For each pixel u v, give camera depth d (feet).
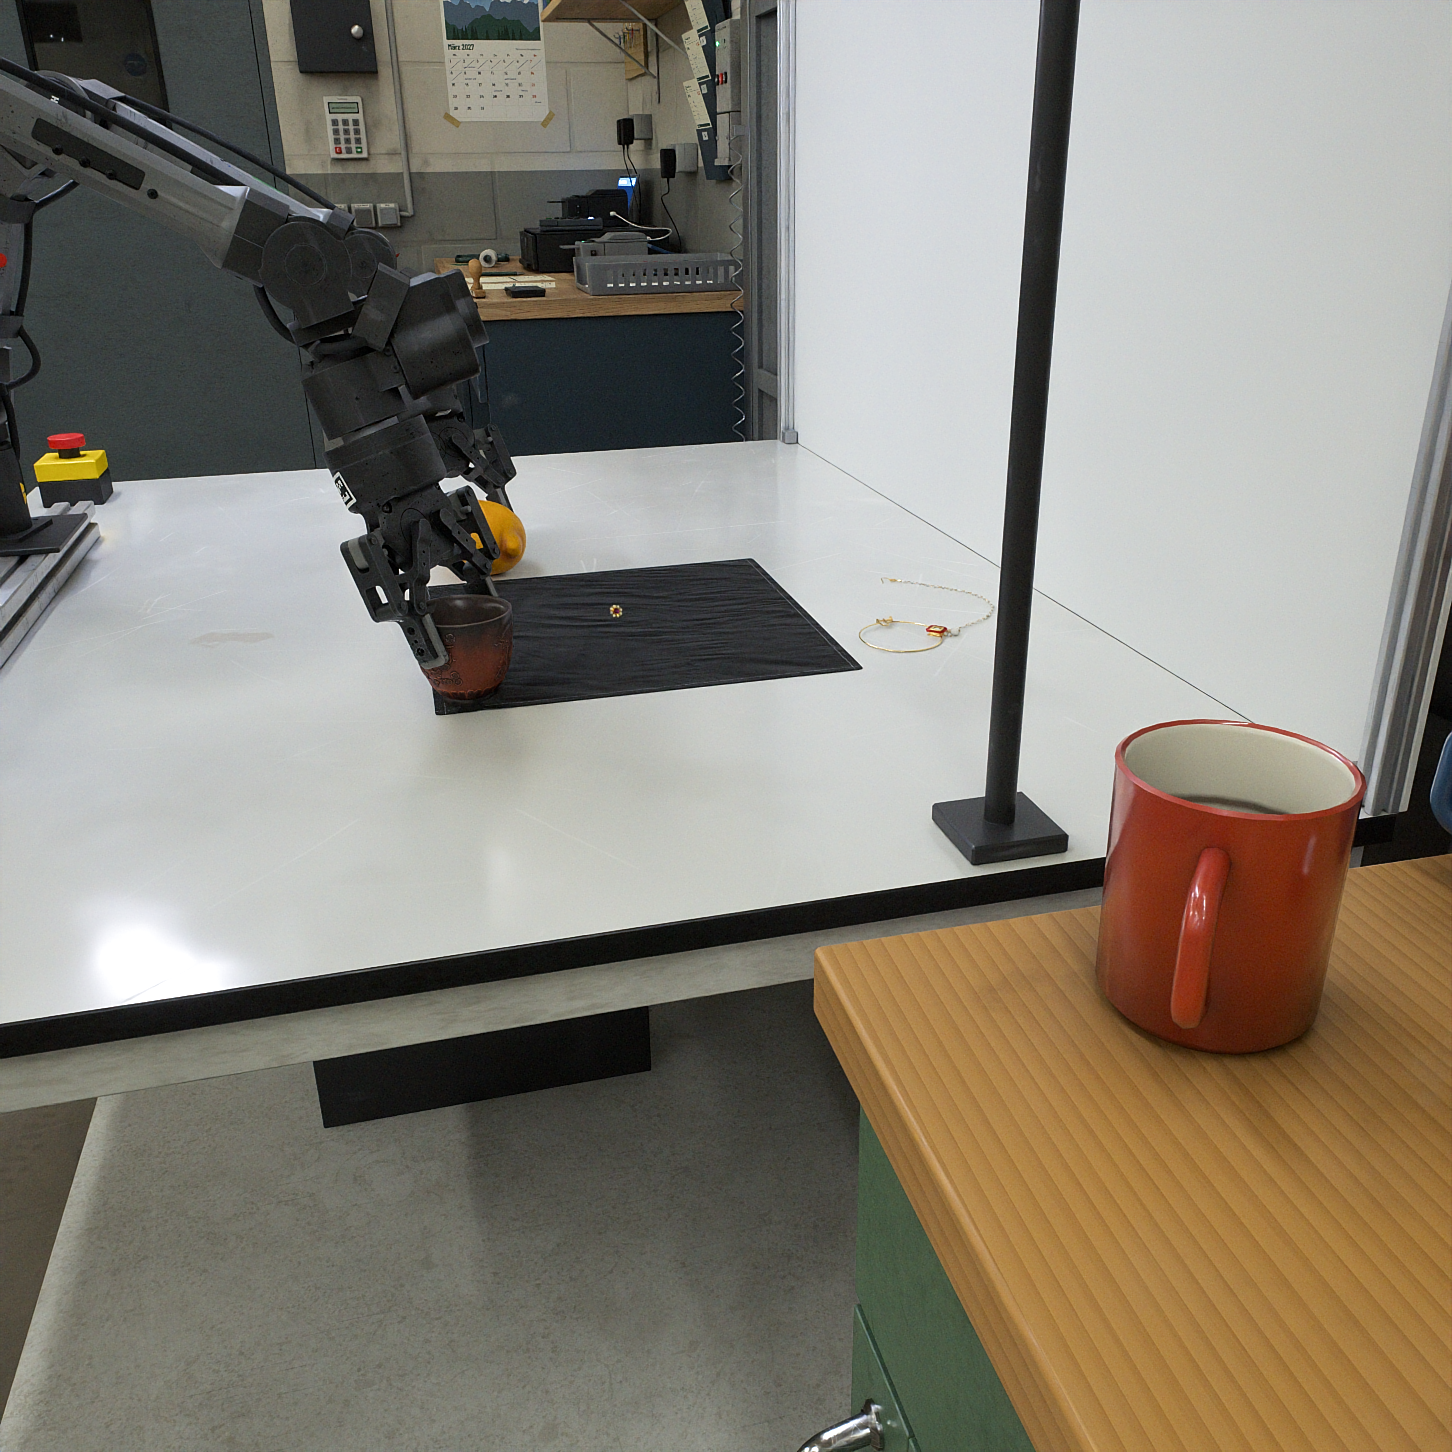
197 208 2.655
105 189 2.597
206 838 2.541
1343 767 1.459
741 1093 4.767
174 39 12.165
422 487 2.939
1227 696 3.070
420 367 2.903
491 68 12.856
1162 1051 1.484
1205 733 1.572
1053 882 2.410
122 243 12.690
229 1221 4.224
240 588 4.094
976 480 4.277
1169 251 3.097
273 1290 3.960
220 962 2.137
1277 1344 1.115
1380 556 2.536
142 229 12.685
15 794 2.738
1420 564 2.352
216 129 12.515
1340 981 1.606
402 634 3.659
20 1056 2.056
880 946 1.692
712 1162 4.438
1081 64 3.382
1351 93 2.478
